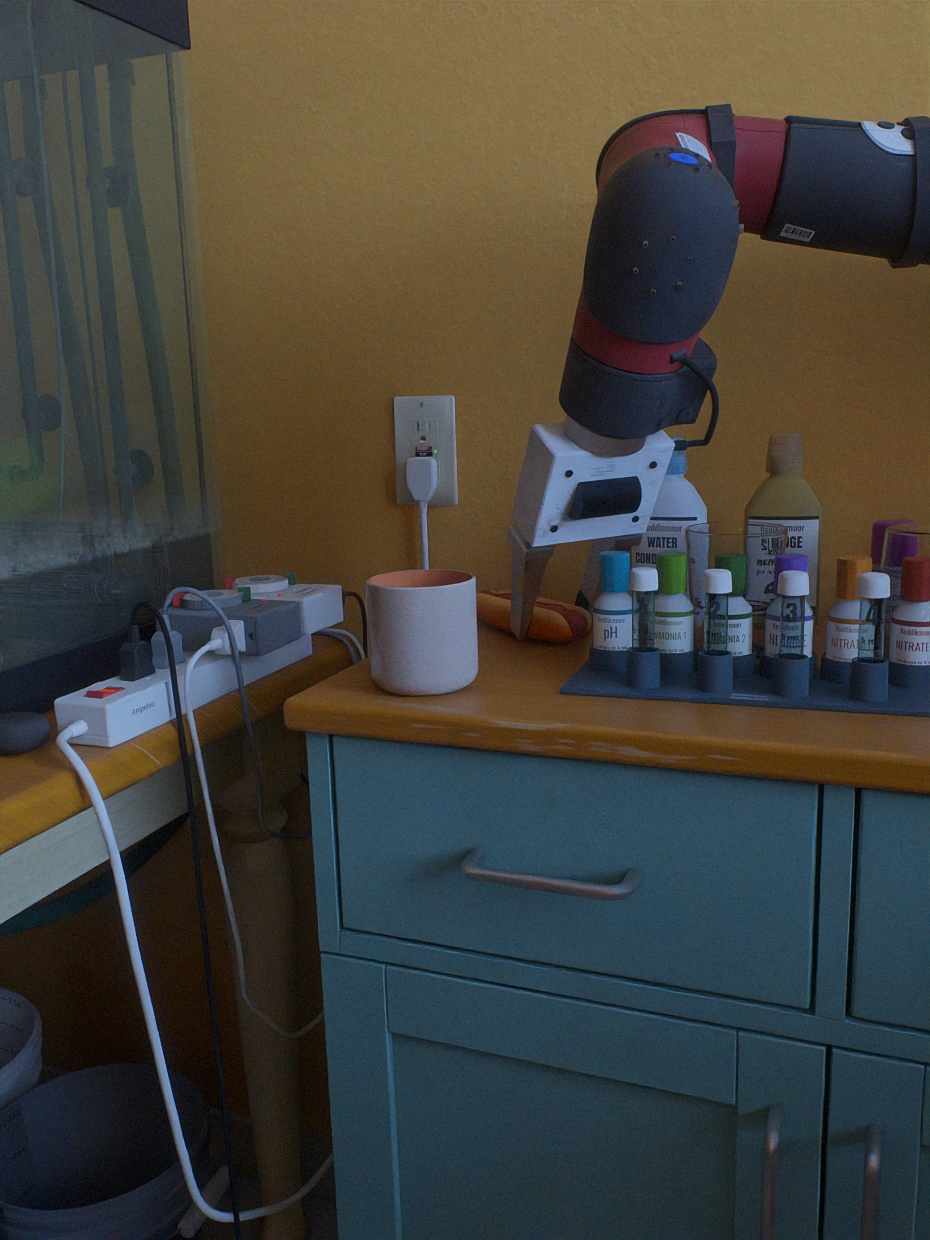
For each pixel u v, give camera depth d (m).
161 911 1.434
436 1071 0.825
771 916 0.692
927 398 0.967
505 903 0.764
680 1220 0.771
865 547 1.012
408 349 1.143
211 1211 0.911
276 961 1.171
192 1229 1.132
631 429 0.765
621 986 0.743
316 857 0.818
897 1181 0.697
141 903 1.445
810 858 0.675
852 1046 0.690
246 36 1.140
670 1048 0.738
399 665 0.772
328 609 1.046
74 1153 1.314
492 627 0.999
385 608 0.769
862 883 0.666
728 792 0.687
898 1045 0.678
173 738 0.871
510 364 1.105
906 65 0.921
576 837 0.733
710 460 1.049
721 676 0.750
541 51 1.031
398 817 0.783
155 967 1.459
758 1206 0.738
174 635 0.915
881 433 0.987
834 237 0.803
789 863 0.681
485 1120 0.817
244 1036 1.198
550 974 0.762
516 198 1.068
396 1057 0.836
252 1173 1.452
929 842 0.646
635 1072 0.752
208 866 1.389
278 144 1.152
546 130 1.044
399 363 1.150
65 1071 1.559
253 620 0.934
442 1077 0.824
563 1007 0.763
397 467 1.169
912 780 0.631
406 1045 0.830
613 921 0.735
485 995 0.786
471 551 1.163
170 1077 1.305
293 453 1.220
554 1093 0.789
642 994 0.738
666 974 0.728
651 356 0.725
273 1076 1.201
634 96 1.008
